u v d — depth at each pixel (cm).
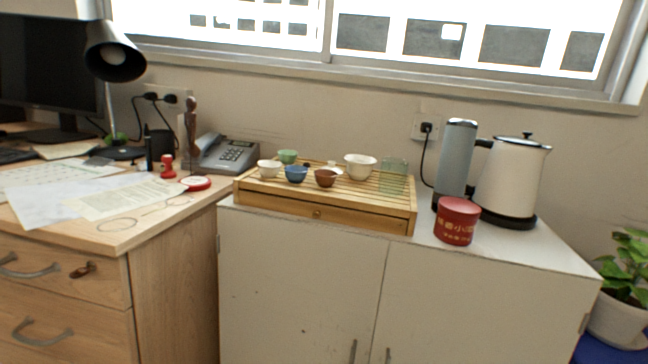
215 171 89.8
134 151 96.4
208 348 89.8
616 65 91.8
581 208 95.1
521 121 91.9
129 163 90.8
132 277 57.5
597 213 94.6
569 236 98.2
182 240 70.3
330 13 102.4
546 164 93.7
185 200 70.3
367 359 71.4
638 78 86.0
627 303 78.8
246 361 79.7
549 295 58.2
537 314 59.7
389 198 68.1
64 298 59.7
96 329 60.3
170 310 70.0
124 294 56.5
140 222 58.6
